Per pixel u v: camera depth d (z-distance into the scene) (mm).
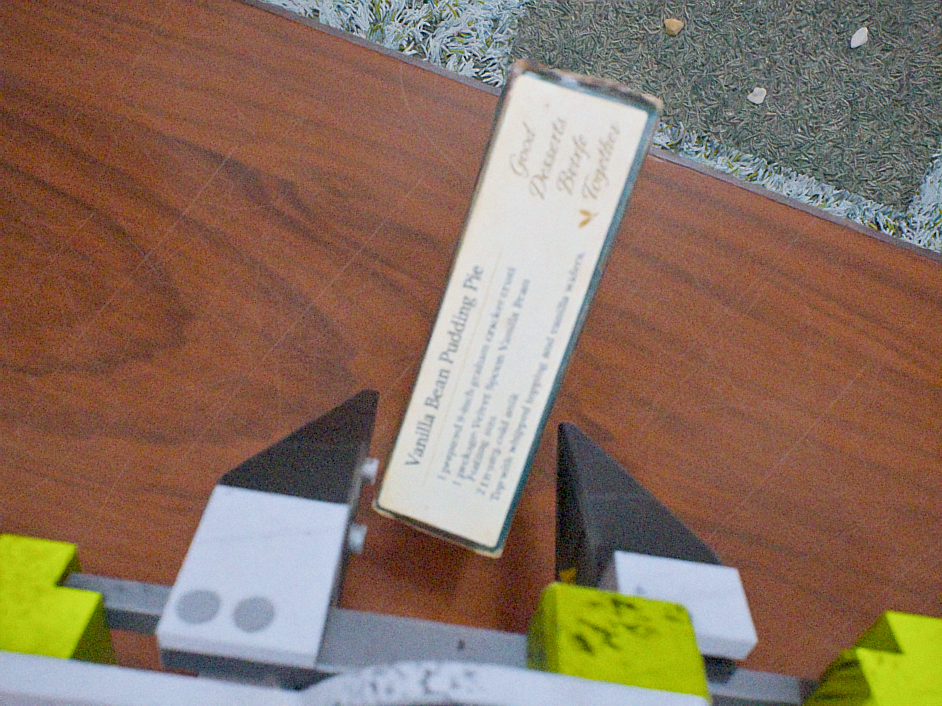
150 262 266
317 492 141
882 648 123
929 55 893
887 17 892
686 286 246
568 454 177
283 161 255
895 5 890
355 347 262
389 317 259
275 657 106
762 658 261
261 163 256
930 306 238
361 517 271
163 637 104
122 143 261
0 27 260
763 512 254
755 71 918
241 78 253
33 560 120
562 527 172
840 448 248
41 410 279
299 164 255
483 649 114
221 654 106
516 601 268
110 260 268
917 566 250
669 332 249
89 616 114
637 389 253
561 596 108
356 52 248
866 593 253
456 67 963
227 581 111
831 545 252
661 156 242
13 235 271
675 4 918
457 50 958
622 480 168
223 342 267
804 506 252
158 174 261
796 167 928
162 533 281
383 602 274
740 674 130
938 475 245
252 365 267
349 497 141
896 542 250
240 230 261
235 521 119
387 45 968
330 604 121
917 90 900
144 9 254
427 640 113
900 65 898
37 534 287
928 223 923
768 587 257
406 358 260
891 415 244
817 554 253
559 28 937
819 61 908
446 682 94
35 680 99
